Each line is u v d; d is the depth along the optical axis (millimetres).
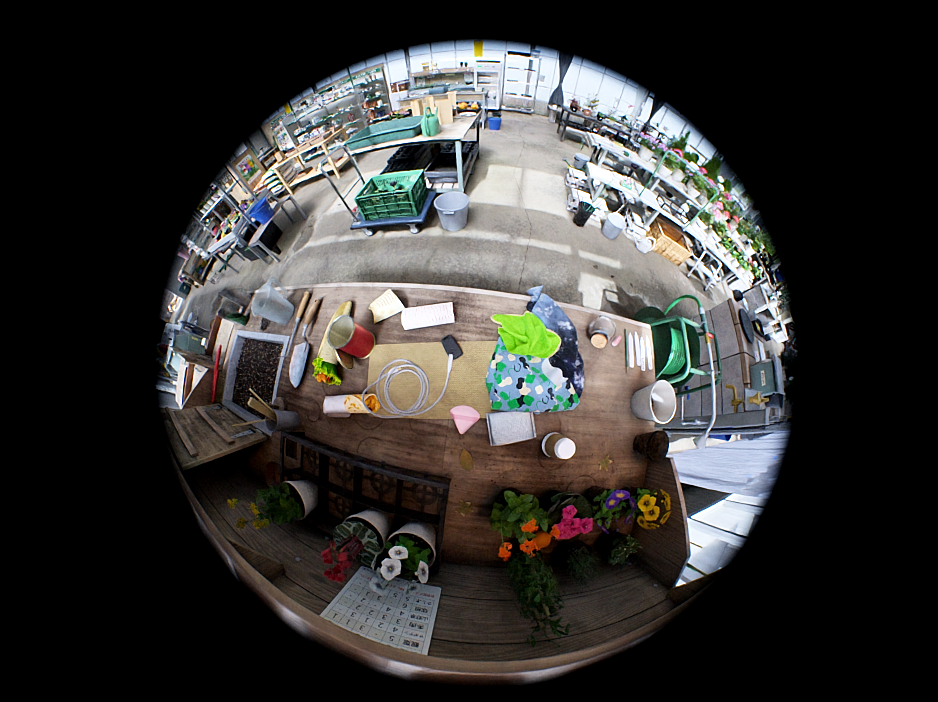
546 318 552
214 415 395
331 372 510
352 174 2025
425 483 407
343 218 1751
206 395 437
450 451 512
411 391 541
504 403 494
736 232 884
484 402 536
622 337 582
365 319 592
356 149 1029
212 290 1684
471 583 353
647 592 203
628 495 339
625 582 276
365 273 1552
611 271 1573
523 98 2451
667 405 456
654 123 1594
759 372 478
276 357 618
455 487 491
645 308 884
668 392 454
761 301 1098
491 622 220
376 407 521
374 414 486
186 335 579
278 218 1910
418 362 558
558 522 380
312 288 626
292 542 287
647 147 942
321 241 1680
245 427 456
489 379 532
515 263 1562
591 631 150
